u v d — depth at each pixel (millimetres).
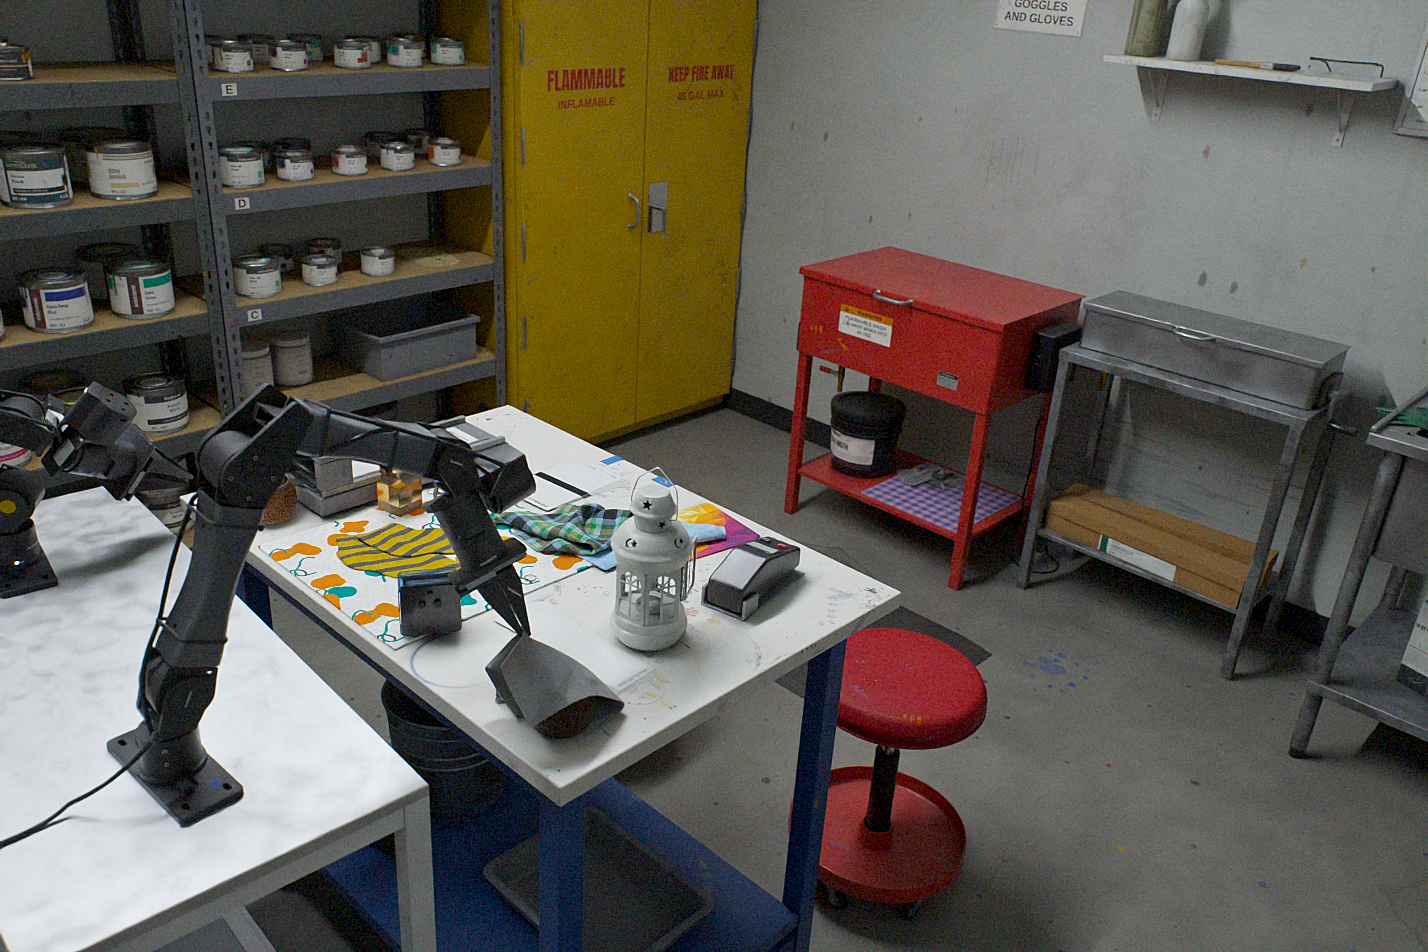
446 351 3944
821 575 1945
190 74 3032
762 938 2109
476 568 1493
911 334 3538
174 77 3016
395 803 1342
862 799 2637
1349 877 2631
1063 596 3699
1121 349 3345
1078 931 2435
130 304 3156
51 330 3029
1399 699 2875
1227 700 3230
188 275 3574
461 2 3772
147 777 1329
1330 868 2653
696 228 4462
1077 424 3875
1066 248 3740
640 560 1631
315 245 3713
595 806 2399
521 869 2208
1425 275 3072
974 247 3970
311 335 3953
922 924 2426
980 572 3810
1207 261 3445
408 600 1670
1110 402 3773
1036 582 3771
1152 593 3750
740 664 1694
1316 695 2927
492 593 1499
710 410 4963
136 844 1258
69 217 2940
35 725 1428
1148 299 3442
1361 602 3399
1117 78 3488
